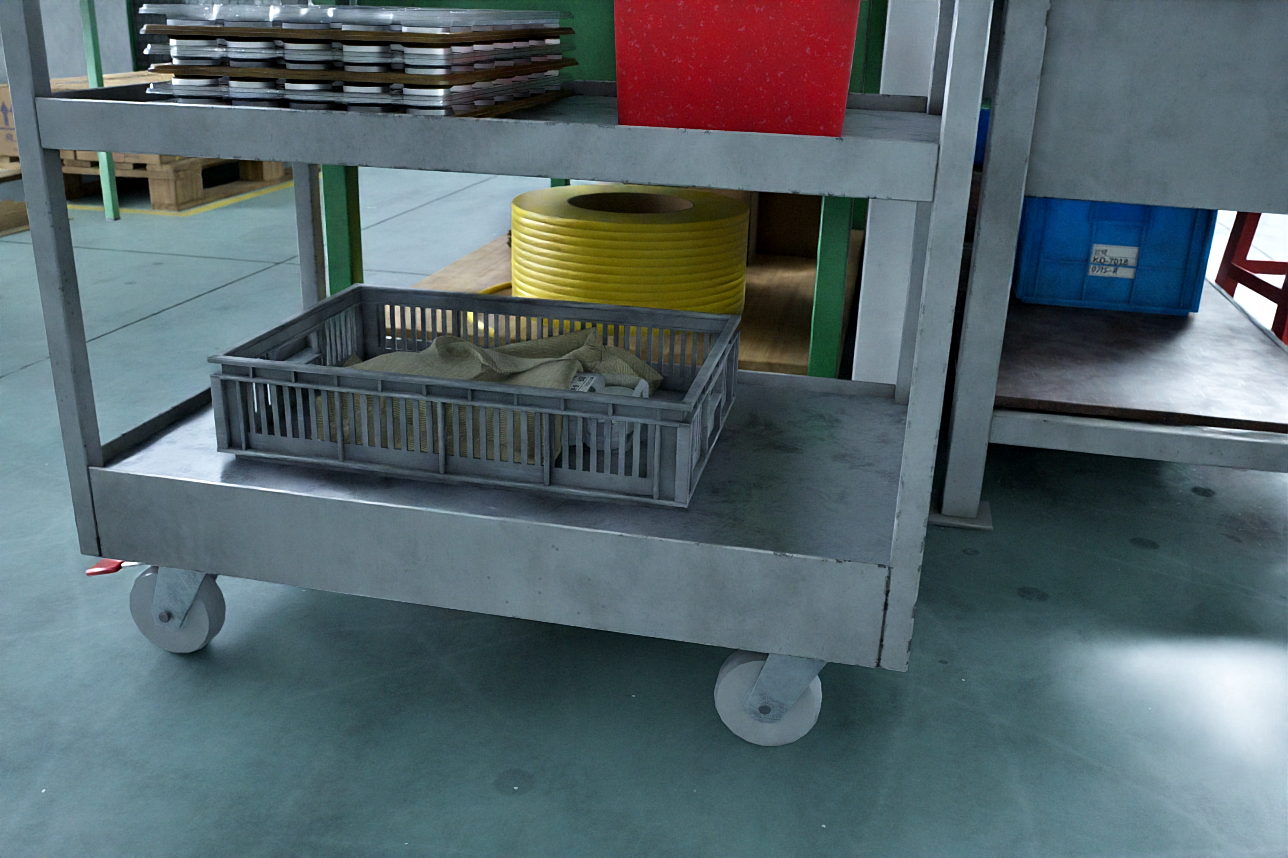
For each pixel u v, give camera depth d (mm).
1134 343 1822
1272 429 1485
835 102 926
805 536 1027
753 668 1047
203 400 1297
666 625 1001
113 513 1091
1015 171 1400
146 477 1068
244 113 924
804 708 1050
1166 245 1967
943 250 842
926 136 1035
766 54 920
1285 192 1386
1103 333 1874
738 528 1038
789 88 927
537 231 1724
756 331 1768
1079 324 1924
